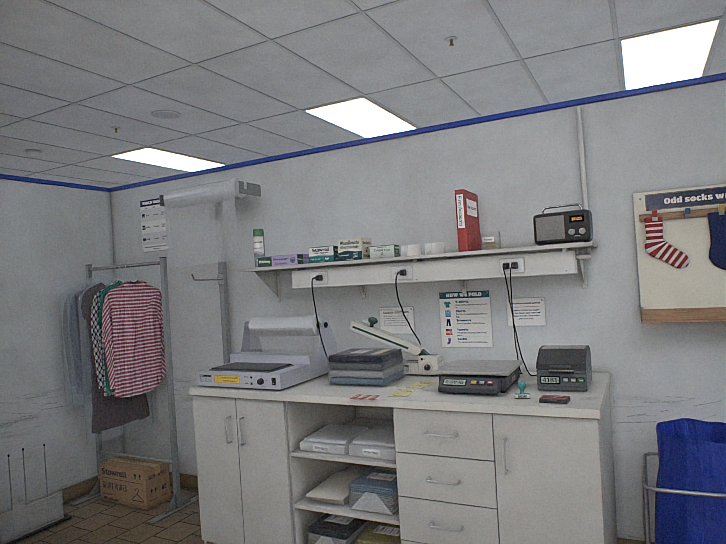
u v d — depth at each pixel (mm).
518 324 2780
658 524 2180
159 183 3930
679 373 2456
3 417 3364
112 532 3188
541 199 2725
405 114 4886
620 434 2572
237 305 3615
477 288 2880
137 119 4531
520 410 2077
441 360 2820
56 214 3770
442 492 2235
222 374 2792
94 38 3020
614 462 2585
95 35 2985
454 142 2926
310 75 3806
